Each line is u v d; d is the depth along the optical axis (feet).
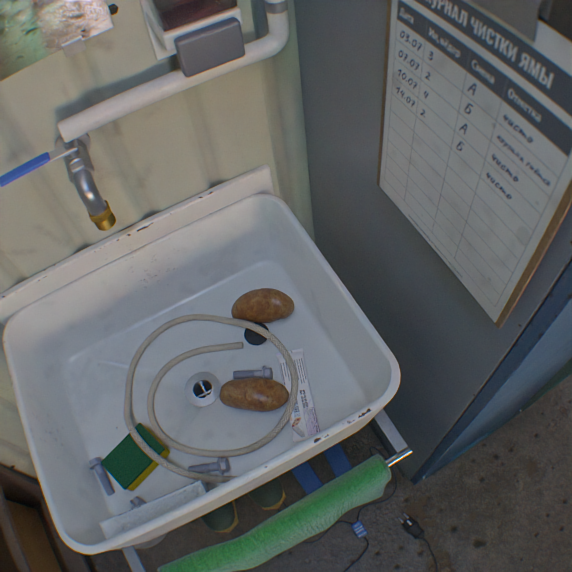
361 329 2.230
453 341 2.072
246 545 2.160
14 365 2.140
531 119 1.027
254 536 2.178
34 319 2.362
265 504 4.092
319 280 2.473
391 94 1.513
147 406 2.477
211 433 2.430
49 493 1.808
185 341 2.713
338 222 2.724
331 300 2.430
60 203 2.087
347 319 2.337
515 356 1.670
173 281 2.717
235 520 4.189
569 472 4.294
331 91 2.013
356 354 2.408
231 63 1.808
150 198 2.359
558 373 3.316
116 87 1.795
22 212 1.960
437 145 1.422
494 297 1.520
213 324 2.764
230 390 2.391
